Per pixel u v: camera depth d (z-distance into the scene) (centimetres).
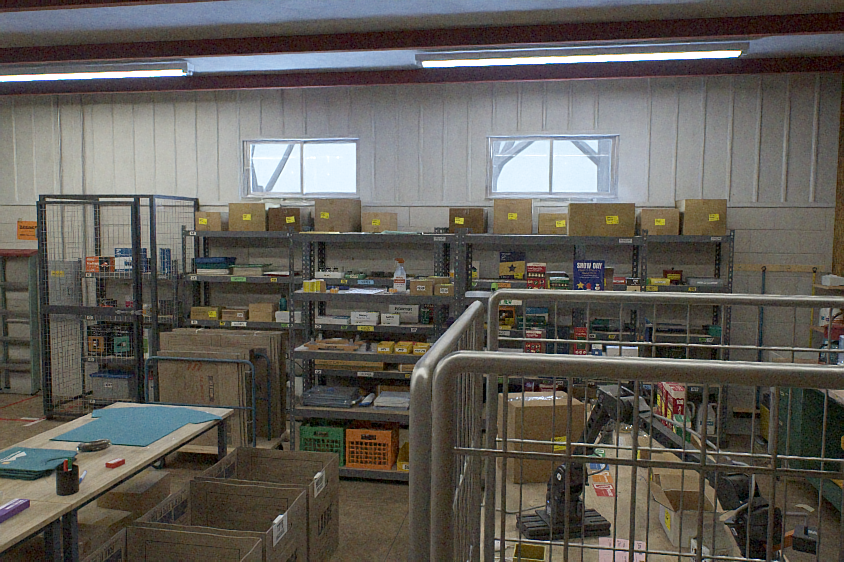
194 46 520.7
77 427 372.6
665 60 573.5
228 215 675.1
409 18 463.0
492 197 651.9
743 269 619.2
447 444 67.6
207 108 699.1
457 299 480.2
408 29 488.9
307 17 462.5
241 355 508.8
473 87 651.0
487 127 651.5
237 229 654.1
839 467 443.9
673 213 586.1
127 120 715.5
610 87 629.4
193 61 590.0
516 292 134.5
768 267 615.4
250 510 352.7
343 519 442.0
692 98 617.8
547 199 646.8
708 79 614.3
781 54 550.8
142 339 638.2
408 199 669.9
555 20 464.9
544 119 640.2
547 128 641.9
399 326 631.3
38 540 309.7
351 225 642.1
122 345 700.3
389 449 502.2
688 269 628.8
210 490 355.7
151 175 715.4
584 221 466.0
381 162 671.9
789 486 504.6
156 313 632.6
